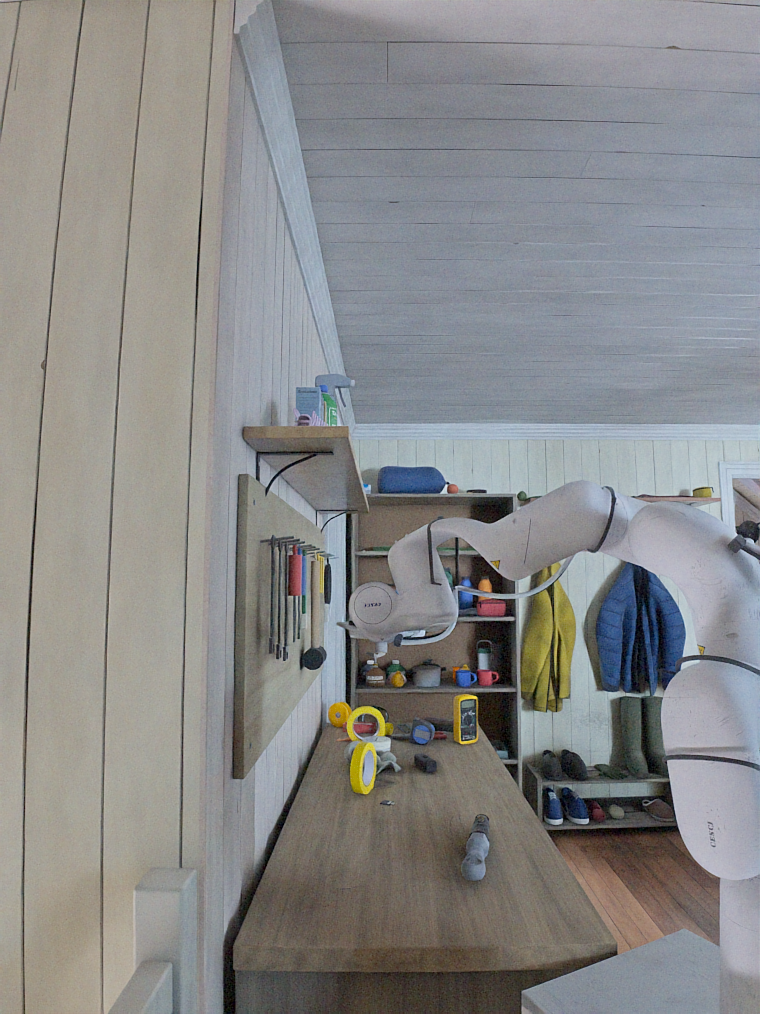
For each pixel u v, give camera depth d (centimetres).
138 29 93.7
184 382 86.9
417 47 106.6
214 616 85.9
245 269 104.6
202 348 87.4
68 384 87.0
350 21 101.1
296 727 163.0
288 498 152.2
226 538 92.6
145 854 79.7
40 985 77.6
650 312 217.6
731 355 258.8
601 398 323.9
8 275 88.9
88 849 79.8
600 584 371.1
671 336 239.2
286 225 147.6
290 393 155.5
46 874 79.3
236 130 96.8
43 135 91.6
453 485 344.1
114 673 82.4
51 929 78.5
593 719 362.1
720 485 376.2
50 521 84.7
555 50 106.7
